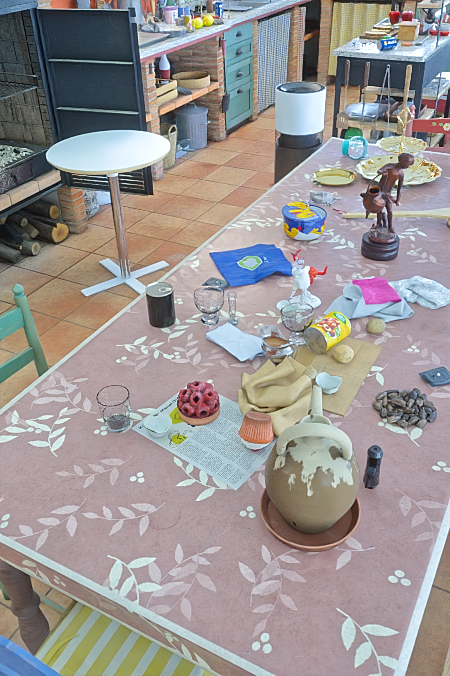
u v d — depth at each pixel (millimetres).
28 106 3615
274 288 1902
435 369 1537
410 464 1301
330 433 972
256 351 1609
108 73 3287
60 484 1287
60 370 1589
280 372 1432
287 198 2456
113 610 1113
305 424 982
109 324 1754
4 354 2950
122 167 2864
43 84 3425
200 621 1028
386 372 1554
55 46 3298
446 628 1793
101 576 1101
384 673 949
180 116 5108
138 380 1557
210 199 4386
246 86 5549
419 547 1131
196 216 4160
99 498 1254
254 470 1302
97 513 1223
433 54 3981
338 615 1035
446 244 2102
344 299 1832
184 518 1207
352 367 1568
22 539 1170
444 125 2900
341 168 2709
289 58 6290
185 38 4433
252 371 1573
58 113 3506
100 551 1147
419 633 1784
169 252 3749
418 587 1065
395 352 1620
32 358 1759
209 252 2096
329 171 2663
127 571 1111
